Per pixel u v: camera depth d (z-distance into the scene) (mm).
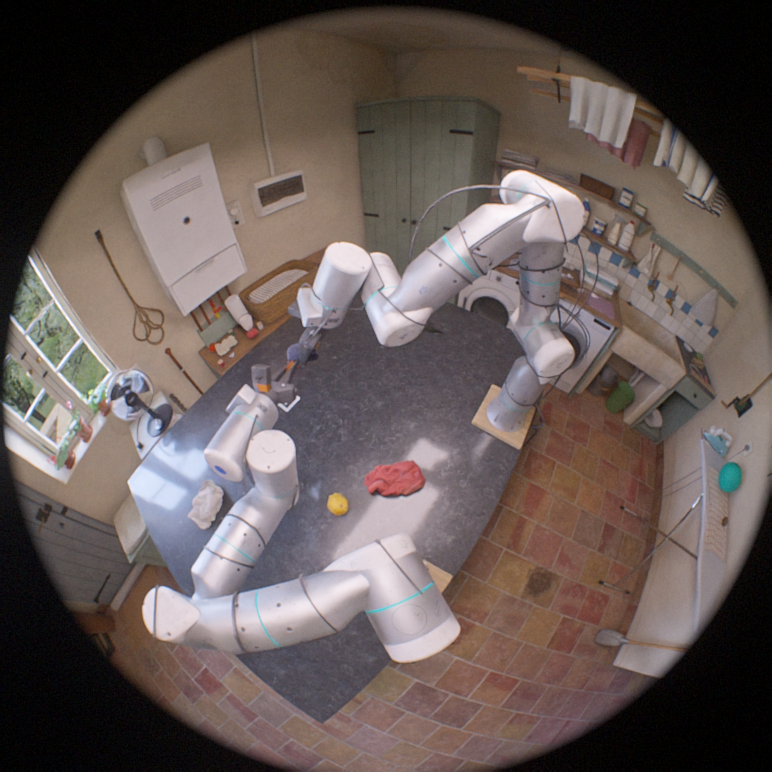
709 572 341
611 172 909
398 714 710
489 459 853
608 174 939
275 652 469
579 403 1971
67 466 628
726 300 724
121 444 972
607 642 712
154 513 695
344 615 273
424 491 799
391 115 1073
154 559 1015
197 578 304
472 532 713
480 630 1061
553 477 1611
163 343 1071
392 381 1058
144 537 931
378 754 466
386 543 335
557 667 780
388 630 261
